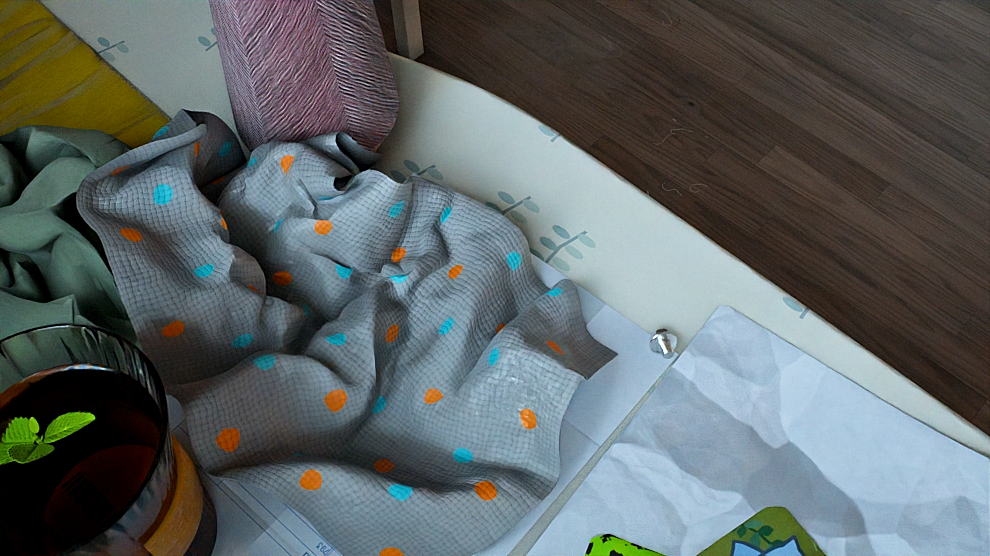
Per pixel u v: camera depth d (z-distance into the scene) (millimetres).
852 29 1831
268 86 438
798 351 439
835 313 1487
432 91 534
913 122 1699
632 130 1700
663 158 1664
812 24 1840
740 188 1625
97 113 529
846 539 391
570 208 487
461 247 446
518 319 413
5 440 327
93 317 421
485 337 424
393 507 369
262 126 462
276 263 443
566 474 409
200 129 414
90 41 562
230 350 407
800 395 426
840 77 1762
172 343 391
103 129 523
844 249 1553
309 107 448
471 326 418
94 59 552
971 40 1811
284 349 405
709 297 457
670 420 421
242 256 404
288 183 435
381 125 484
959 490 398
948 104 1722
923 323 1474
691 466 409
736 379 431
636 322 450
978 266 1530
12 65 552
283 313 409
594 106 1733
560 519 397
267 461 383
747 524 393
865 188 1620
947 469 404
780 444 414
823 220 1585
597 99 1742
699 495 402
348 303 444
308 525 399
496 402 401
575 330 434
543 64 1794
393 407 420
